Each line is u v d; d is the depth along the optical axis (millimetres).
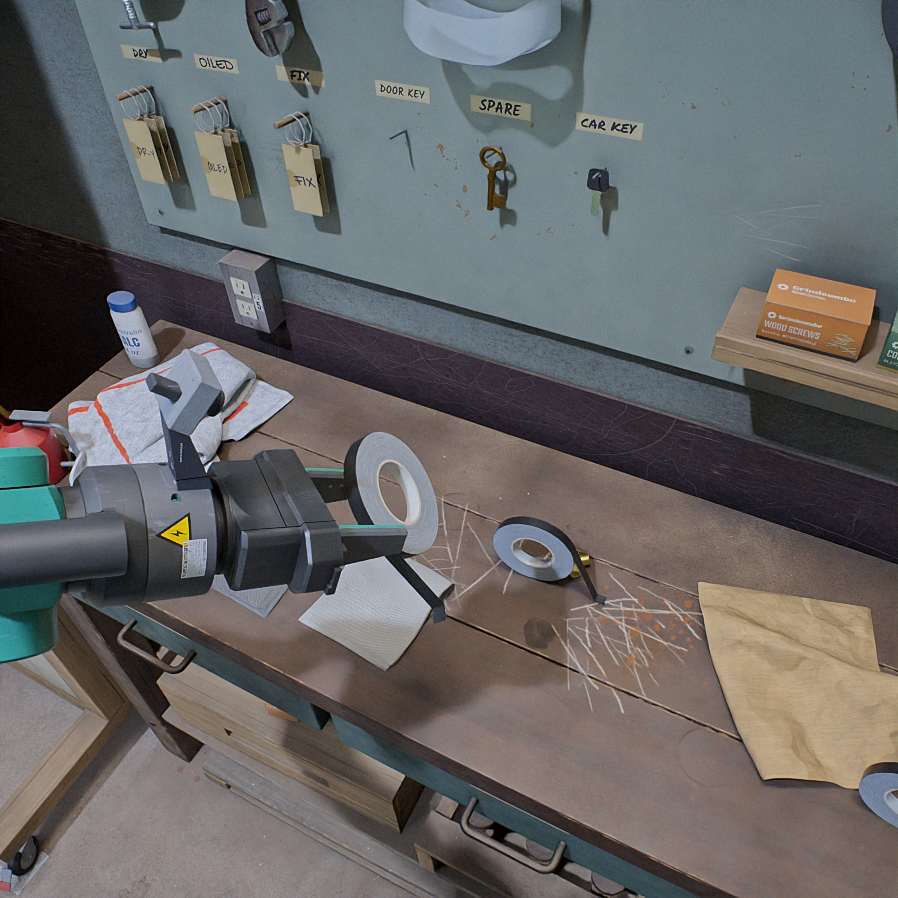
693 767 799
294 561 520
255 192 1087
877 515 955
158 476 482
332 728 1375
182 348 1329
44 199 1377
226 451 1152
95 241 1386
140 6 964
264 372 1273
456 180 916
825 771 780
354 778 1312
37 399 1959
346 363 1262
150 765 1728
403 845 1383
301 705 987
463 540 1018
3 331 1799
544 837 885
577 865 1345
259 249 1162
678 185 791
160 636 1093
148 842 1611
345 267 1100
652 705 849
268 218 1109
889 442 887
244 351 1314
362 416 1190
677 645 898
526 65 783
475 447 1132
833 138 690
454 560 997
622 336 950
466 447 1133
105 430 1139
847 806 761
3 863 1588
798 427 935
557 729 836
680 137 757
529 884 1220
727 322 788
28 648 437
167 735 1629
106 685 1604
